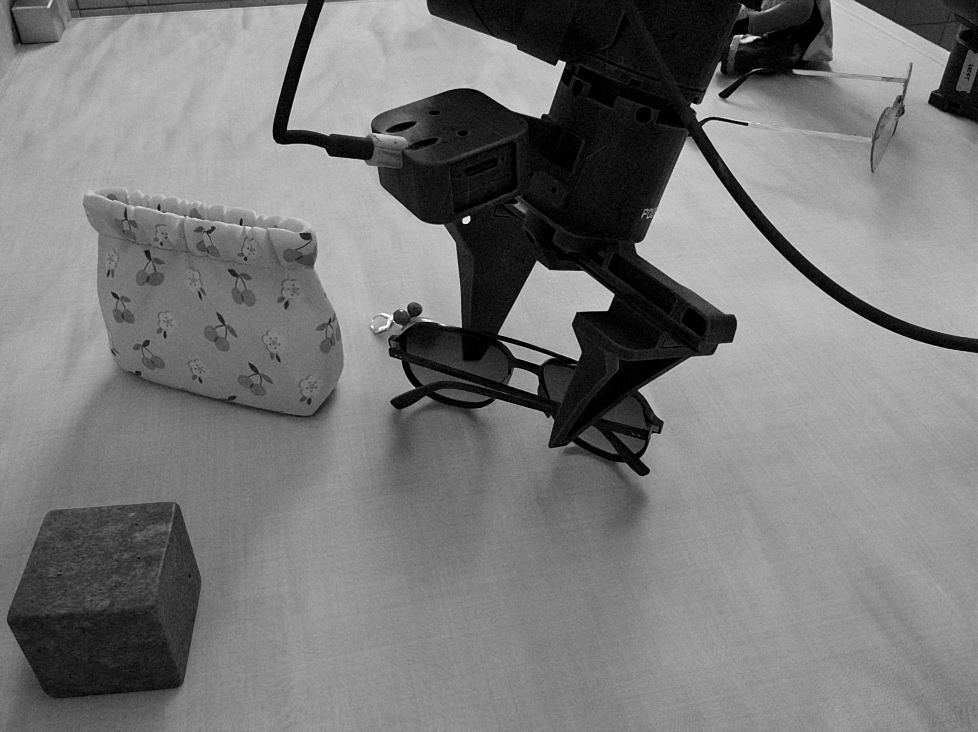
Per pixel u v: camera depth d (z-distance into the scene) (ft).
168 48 2.934
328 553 1.277
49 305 1.762
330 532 1.307
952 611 1.206
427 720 1.076
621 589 1.231
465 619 1.190
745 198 0.955
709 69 1.116
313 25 0.880
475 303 1.428
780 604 1.213
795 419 1.511
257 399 1.497
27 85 2.670
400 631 1.175
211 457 1.429
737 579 1.246
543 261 1.260
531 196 1.212
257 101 2.586
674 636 1.172
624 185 1.152
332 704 1.092
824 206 2.108
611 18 1.061
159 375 1.542
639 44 1.072
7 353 1.639
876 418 1.514
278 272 1.381
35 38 2.948
